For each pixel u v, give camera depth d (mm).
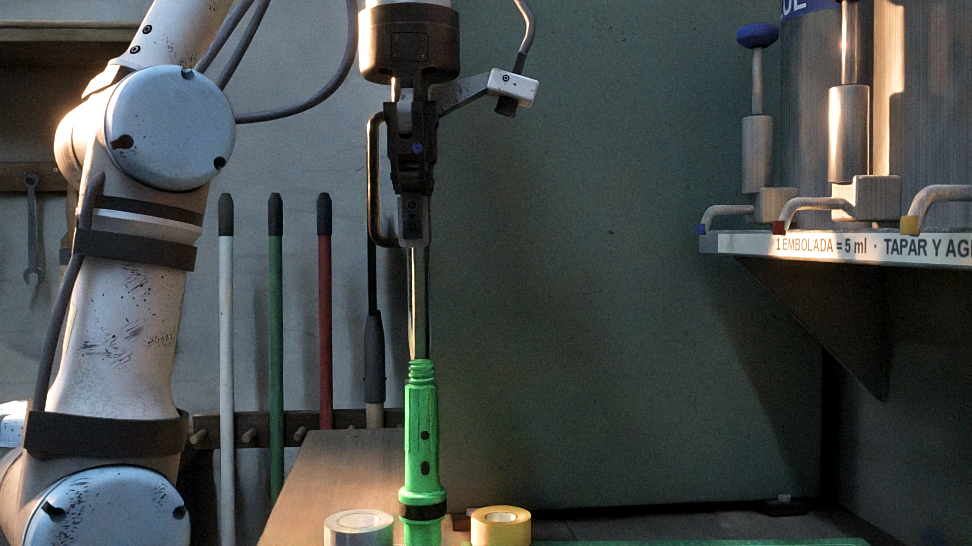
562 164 780
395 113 558
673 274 796
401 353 1637
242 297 1600
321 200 1430
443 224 770
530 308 782
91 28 1361
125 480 464
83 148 520
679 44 787
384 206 1621
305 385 1620
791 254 586
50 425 459
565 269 784
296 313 1612
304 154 1600
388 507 844
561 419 790
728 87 793
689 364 801
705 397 804
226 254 1411
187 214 502
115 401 477
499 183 774
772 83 798
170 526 480
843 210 542
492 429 783
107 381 478
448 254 772
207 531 1612
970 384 649
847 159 531
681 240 795
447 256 772
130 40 1348
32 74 1541
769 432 813
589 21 776
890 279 757
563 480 793
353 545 632
